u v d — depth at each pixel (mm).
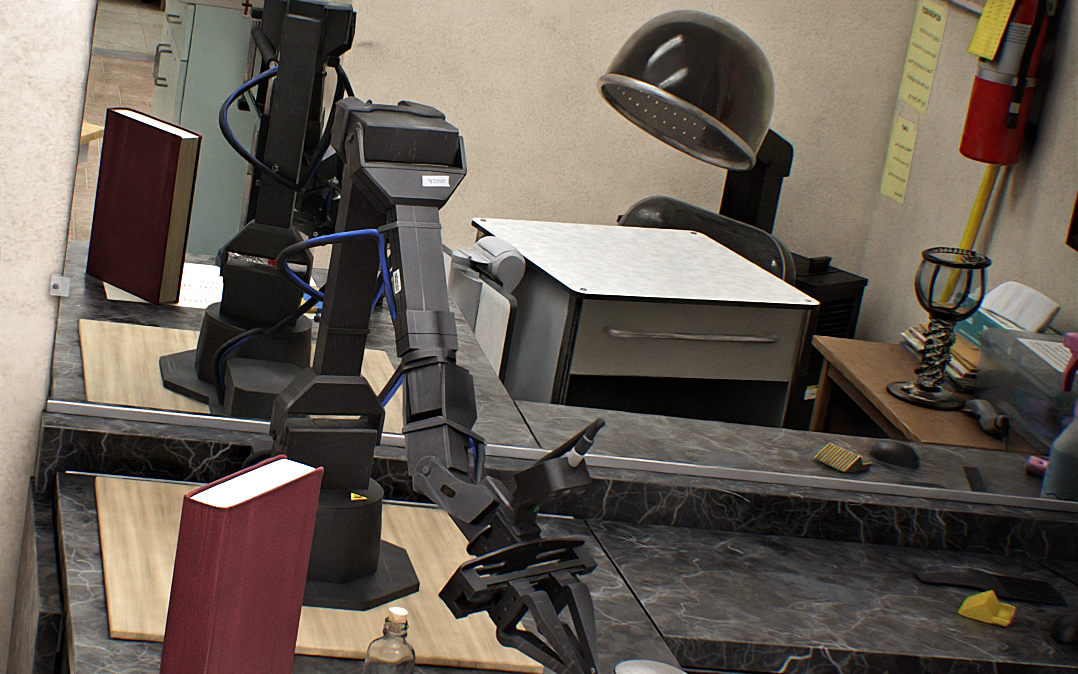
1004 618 2408
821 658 2268
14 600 2515
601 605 2286
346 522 2178
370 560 2218
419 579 2255
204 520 1748
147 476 2441
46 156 2393
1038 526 2611
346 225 2144
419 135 2071
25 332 2438
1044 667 2308
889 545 2587
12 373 2448
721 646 2248
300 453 2192
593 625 1912
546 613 1883
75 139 2392
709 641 2245
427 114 2111
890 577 2486
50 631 2147
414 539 2358
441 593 1893
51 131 2387
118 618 2058
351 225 2146
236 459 2450
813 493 2574
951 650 2306
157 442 2433
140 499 2351
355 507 2180
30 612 2254
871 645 2288
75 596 2115
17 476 2478
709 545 2500
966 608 2402
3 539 2494
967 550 2605
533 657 1893
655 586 2358
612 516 2530
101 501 2329
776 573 2447
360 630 2113
